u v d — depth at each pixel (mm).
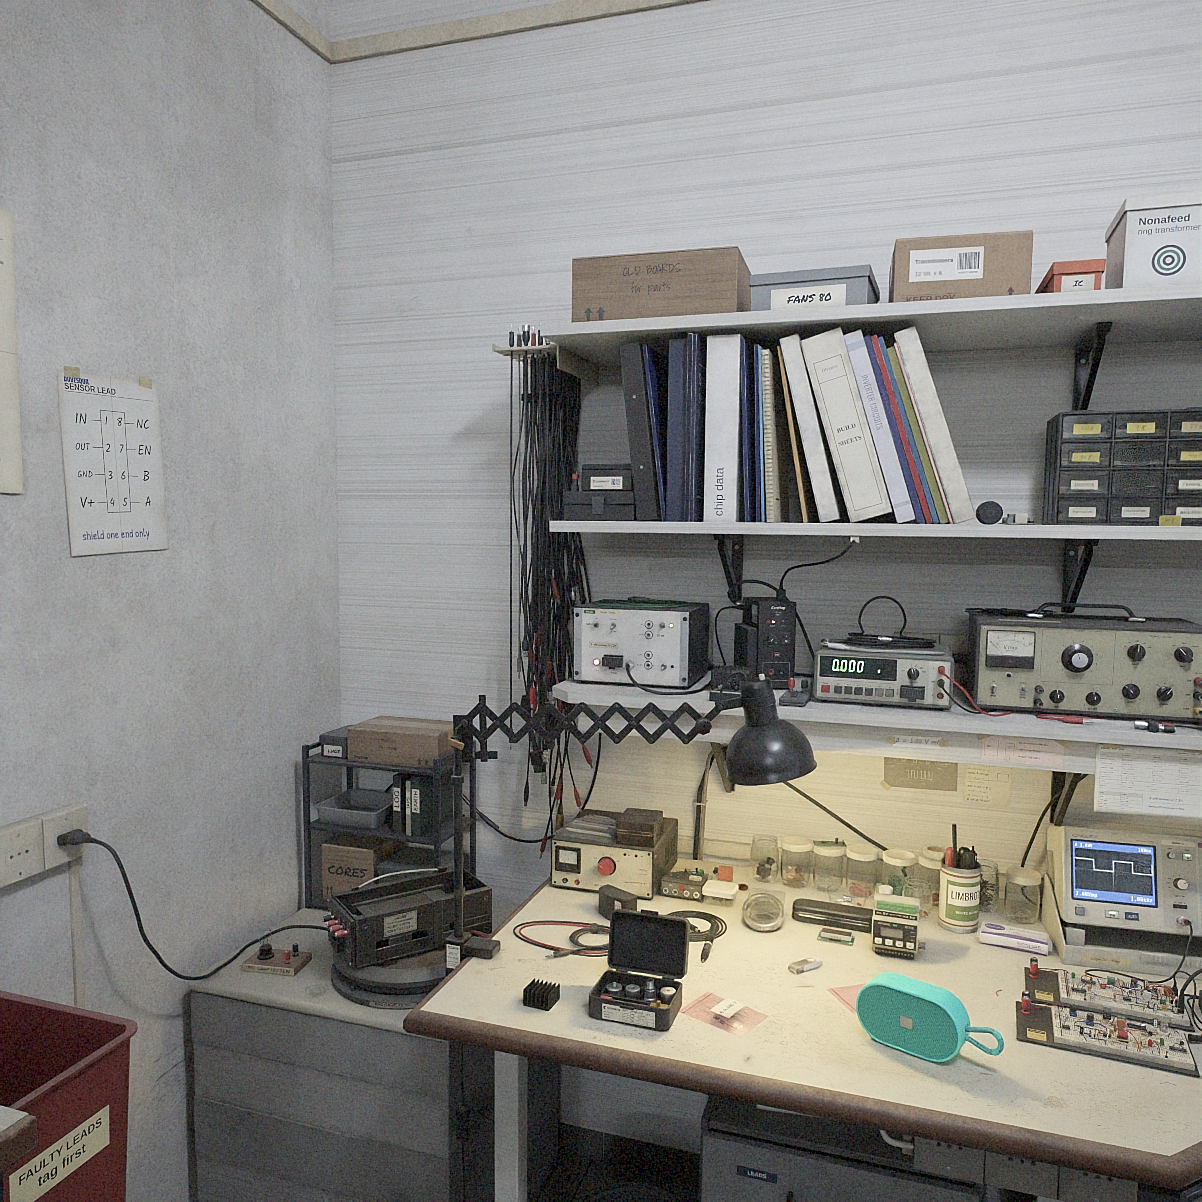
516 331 2039
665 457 1682
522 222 2014
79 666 1542
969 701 1612
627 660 1715
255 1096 1724
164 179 1675
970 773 1817
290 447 2043
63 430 1494
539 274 2012
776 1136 1379
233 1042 1727
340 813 2047
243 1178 1749
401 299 2121
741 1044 1277
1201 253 1349
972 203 1733
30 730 1460
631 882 1765
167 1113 1770
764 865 1866
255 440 1933
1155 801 1401
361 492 2196
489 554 2105
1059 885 1589
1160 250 1366
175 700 1749
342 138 2134
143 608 1667
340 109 2129
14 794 1438
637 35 1902
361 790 2188
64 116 1476
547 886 1826
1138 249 1375
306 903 2071
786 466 1754
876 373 1515
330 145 2138
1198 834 1703
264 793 2004
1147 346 1663
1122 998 1387
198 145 1750
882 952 1548
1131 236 1377
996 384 1746
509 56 1992
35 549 1456
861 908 1663
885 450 1513
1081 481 1543
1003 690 1509
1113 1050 1255
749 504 1593
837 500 1594
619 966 1421
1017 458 1745
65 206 1484
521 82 1988
